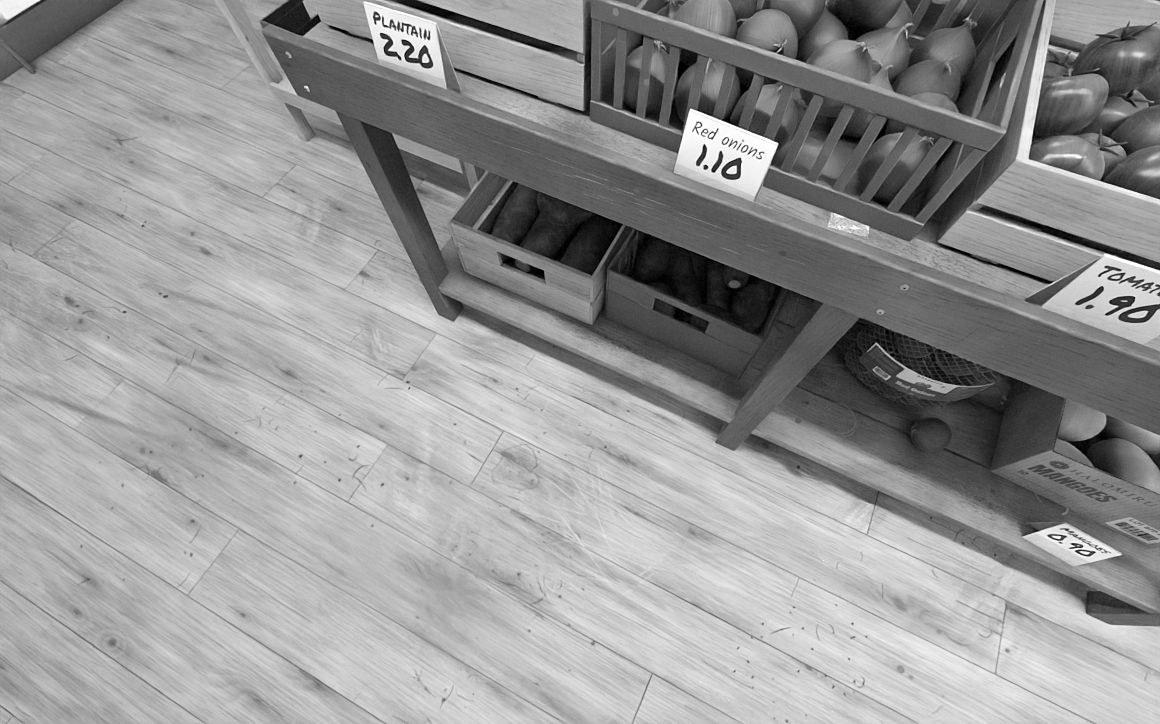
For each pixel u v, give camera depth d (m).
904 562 0.933
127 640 0.867
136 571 0.912
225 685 0.841
